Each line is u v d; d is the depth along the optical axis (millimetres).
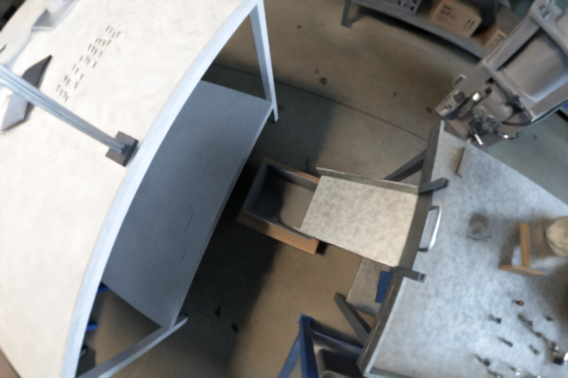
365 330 578
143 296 868
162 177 1003
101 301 1069
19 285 319
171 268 899
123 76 435
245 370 975
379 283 916
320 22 1512
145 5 506
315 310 1047
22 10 687
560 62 518
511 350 421
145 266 902
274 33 1492
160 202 973
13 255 337
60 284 323
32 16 624
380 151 1239
